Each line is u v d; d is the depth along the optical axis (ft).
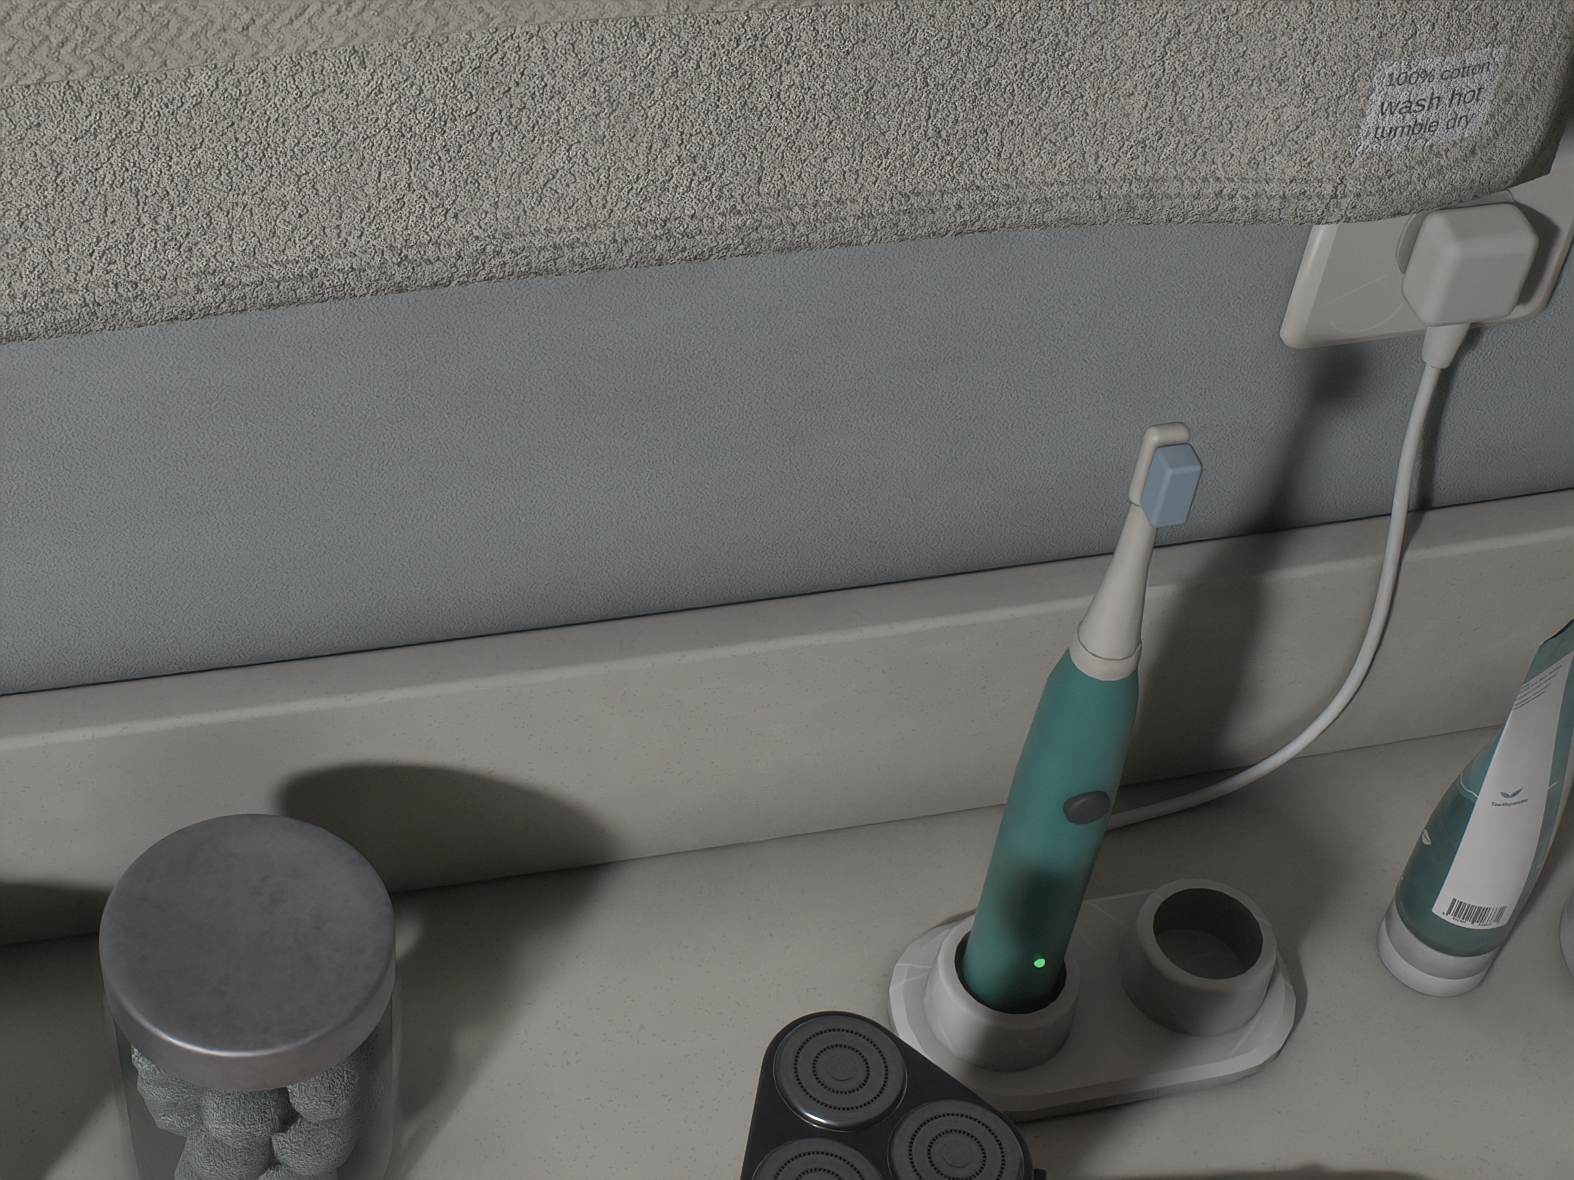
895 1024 2.517
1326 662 2.682
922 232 1.834
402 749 2.486
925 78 1.744
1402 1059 2.526
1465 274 2.287
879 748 2.632
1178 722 2.704
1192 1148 2.452
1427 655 2.711
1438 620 2.671
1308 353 2.448
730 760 2.597
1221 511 2.586
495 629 2.498
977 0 1.708
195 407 2.224
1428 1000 2.577
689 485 2.409
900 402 2.385
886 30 1.708
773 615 2.511
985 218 1.838
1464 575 2.625
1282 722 2.743
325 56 1.633
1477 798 2.369
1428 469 2.606
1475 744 2.822
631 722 2.524
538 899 2.653
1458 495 2.645
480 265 1.768
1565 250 2.397
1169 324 2.383
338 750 2.469
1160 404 2.457
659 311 2.249
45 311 1.716
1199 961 2.564
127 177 1.660
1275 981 2.548
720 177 1.757
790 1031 1.869
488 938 2.617
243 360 2.197
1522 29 1.800
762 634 2.493
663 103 1.704
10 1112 2.455
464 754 2.509
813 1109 1.816
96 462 2.247
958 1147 1.793
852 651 2.513
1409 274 2.340
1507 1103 2.489
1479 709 2.804
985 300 2.315
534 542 2.422
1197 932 2.589
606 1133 2.456
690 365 2.301
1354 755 2.809
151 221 1.688
